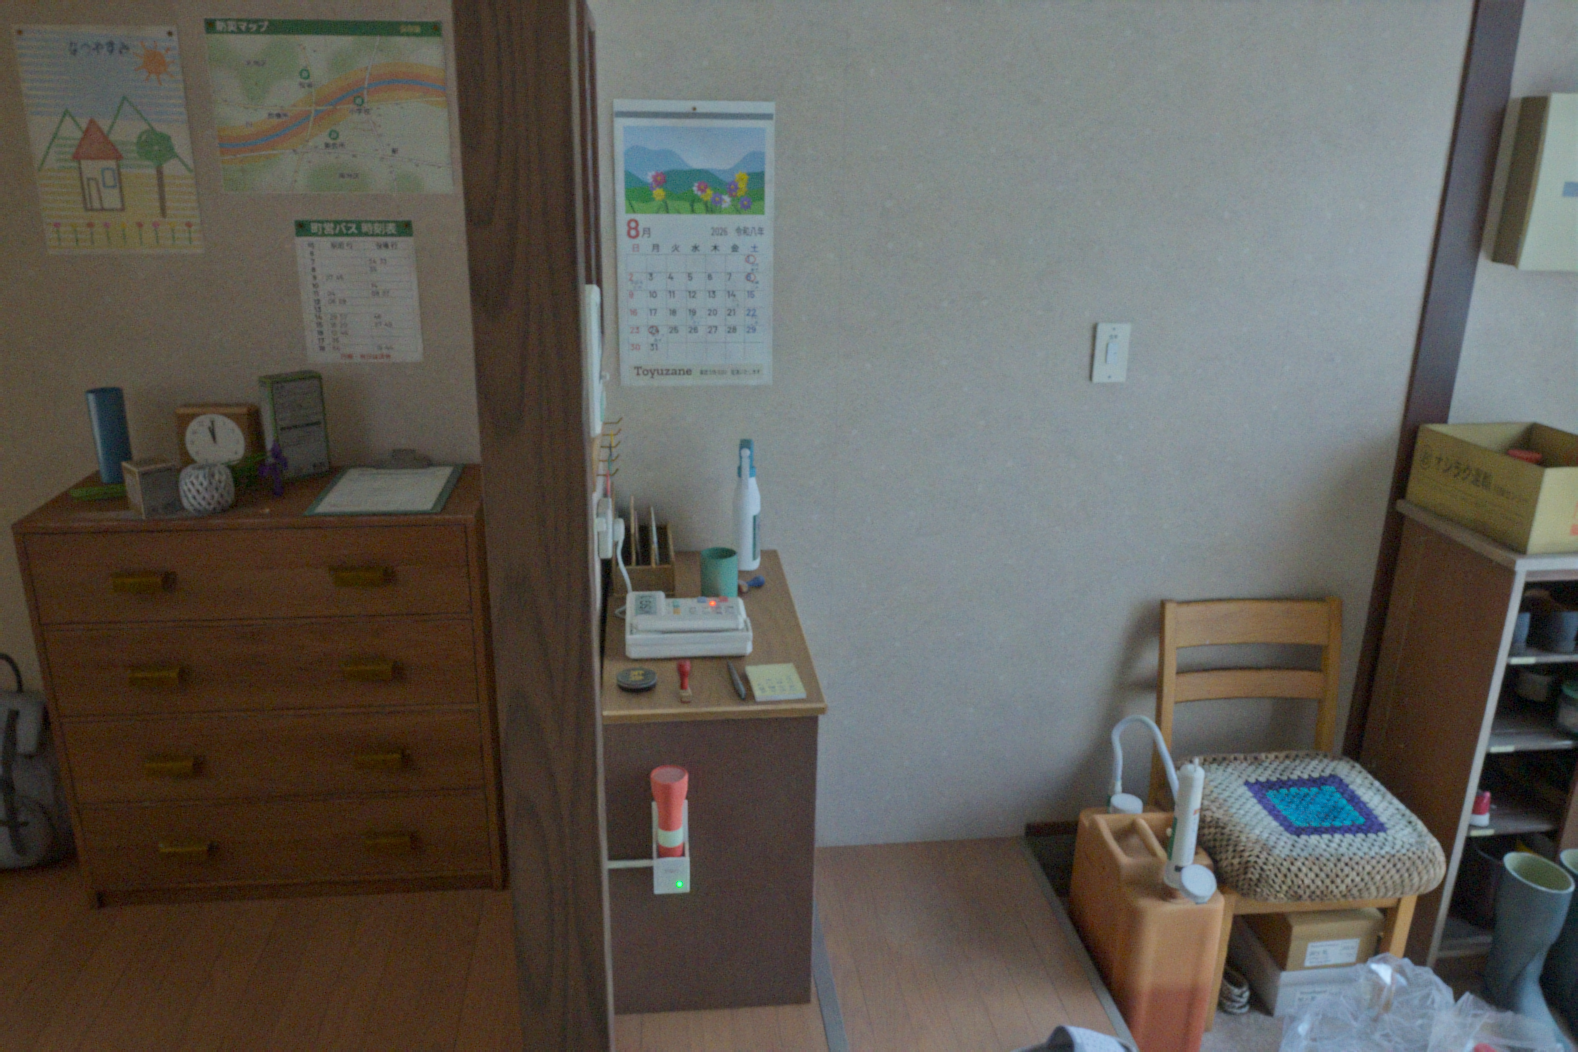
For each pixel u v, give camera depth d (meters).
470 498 2.075
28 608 1.952
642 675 1.817
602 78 2.111
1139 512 2.500
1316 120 2.279
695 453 2.350
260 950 2.051
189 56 2.024
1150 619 2.584
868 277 2.278
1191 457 2.473
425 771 2.128
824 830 2.661
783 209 2.220
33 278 2.108
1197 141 2.266
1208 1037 2.354
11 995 1.927
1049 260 2.307
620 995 1.905
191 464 2.159
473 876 2.219
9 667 2.330
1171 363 2.403
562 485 1.375
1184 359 2.403
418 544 1.993
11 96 2.011
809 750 1.801
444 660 2.065
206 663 2.017
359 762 2.079
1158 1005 2.213
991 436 2.409
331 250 2.150
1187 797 2.095
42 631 1.970
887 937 2.374
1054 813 2.716
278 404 2.102
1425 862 2.177
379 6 2.033
